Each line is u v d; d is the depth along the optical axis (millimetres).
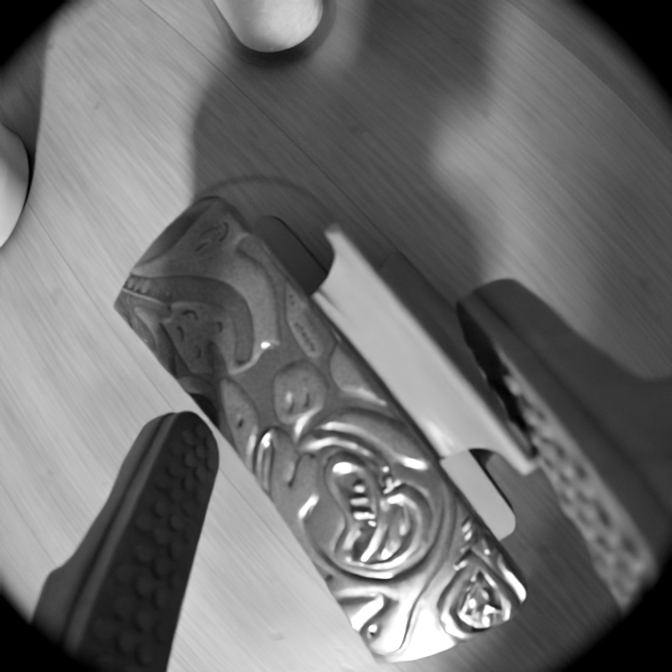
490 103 104
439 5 106
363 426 67
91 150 124
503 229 103
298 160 112
